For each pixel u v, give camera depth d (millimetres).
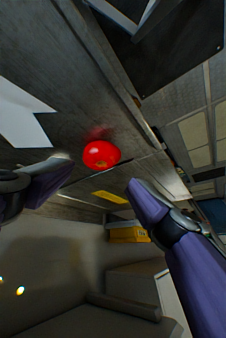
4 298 266
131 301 330
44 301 313
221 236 2376
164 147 1053
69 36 96
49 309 312
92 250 506
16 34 95
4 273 286
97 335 239
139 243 824
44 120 160
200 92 784
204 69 678
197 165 1524
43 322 284
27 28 92
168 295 399
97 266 485
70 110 149
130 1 482
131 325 266
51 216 432
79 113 153
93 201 445
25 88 127
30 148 205
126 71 678
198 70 683
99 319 290
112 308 331
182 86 751
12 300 274
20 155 221
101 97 137
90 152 159
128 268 518
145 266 554
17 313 269
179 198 455
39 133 177
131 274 434
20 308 276
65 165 53
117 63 649
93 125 169
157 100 821
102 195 391
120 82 116
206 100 827
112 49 602
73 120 161
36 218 403
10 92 129
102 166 177
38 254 356
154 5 292
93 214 604
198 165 1525
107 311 324
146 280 400
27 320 275
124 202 462
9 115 152
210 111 897
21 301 283
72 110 149
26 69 114
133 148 211
